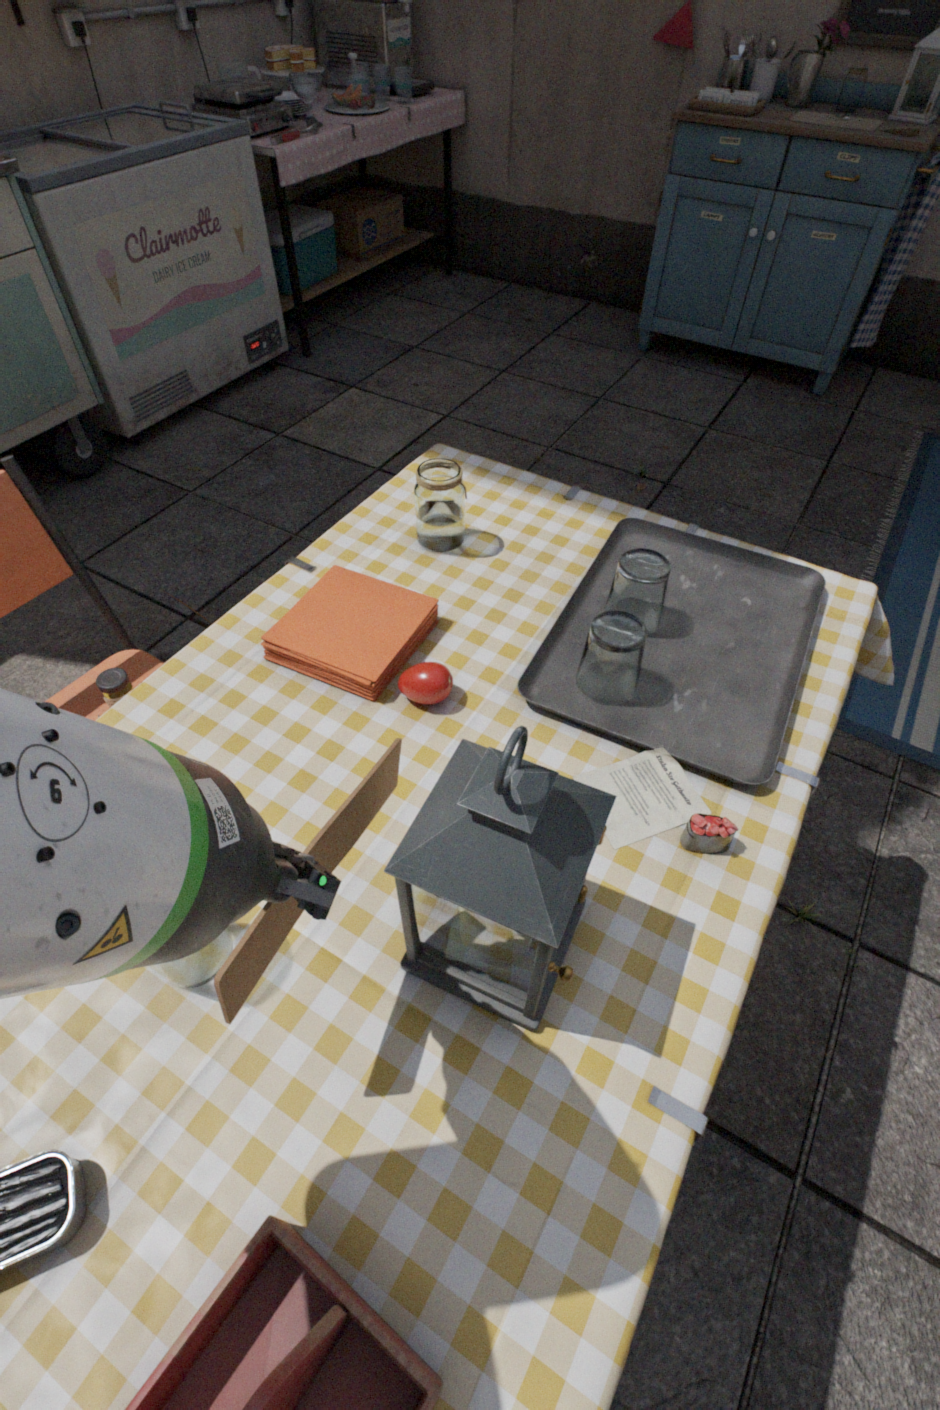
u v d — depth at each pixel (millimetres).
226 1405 456
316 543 1058
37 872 199
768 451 2676
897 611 2084
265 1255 492
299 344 3248
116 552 2229
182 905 278
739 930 674
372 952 658
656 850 730
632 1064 598
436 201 3698
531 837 476
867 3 2464
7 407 2117
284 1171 545
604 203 3301
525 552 1053
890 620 2058
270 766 794
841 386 3031
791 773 794
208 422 2767
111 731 267
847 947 1426
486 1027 615
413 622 898
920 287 2907
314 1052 601
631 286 3480
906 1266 1096
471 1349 480
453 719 841
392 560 1037
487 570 1024
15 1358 475
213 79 2921
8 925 195
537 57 3064
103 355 2352
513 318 3463
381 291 3677
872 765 1723
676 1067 596
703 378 3066
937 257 2818
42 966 221
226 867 309
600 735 828
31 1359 474
